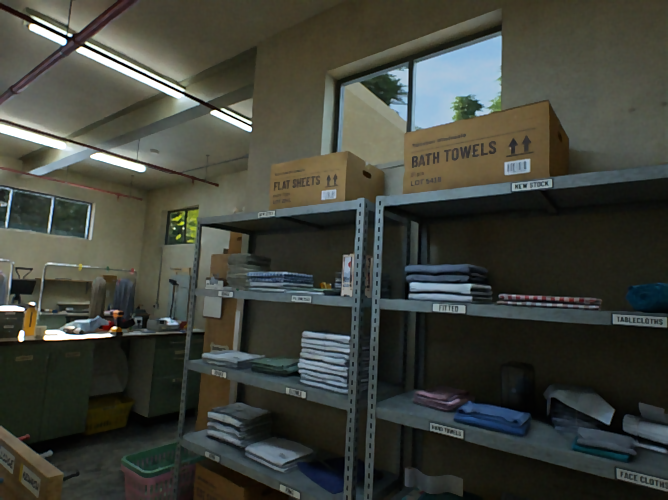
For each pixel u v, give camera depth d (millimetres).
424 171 1656
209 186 6981
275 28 2946
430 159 1645
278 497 2237
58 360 3371
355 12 2568
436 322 2005
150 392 4024
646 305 1248
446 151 1604
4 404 3077
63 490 2721
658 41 1603
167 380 4148
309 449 2157
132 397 4208
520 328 1775
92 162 6484
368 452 1616
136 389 4181
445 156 1604
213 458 2153
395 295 2157
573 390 1452
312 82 2720
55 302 6867
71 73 3738
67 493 2685
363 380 1891
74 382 3462
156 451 2813
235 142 5270
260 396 2655
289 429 2477
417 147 1691
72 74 3755
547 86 1830
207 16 2854
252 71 3273
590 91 1724
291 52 2881
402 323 2095
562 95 1788
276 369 2128
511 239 1842
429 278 1641
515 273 1814
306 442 2388
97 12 2874
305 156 2675
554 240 1737
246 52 3238
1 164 6326
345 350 1817
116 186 7726
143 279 7905
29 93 4186
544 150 1381
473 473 1818
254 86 3084
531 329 1748
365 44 2488
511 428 1364
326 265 2460
